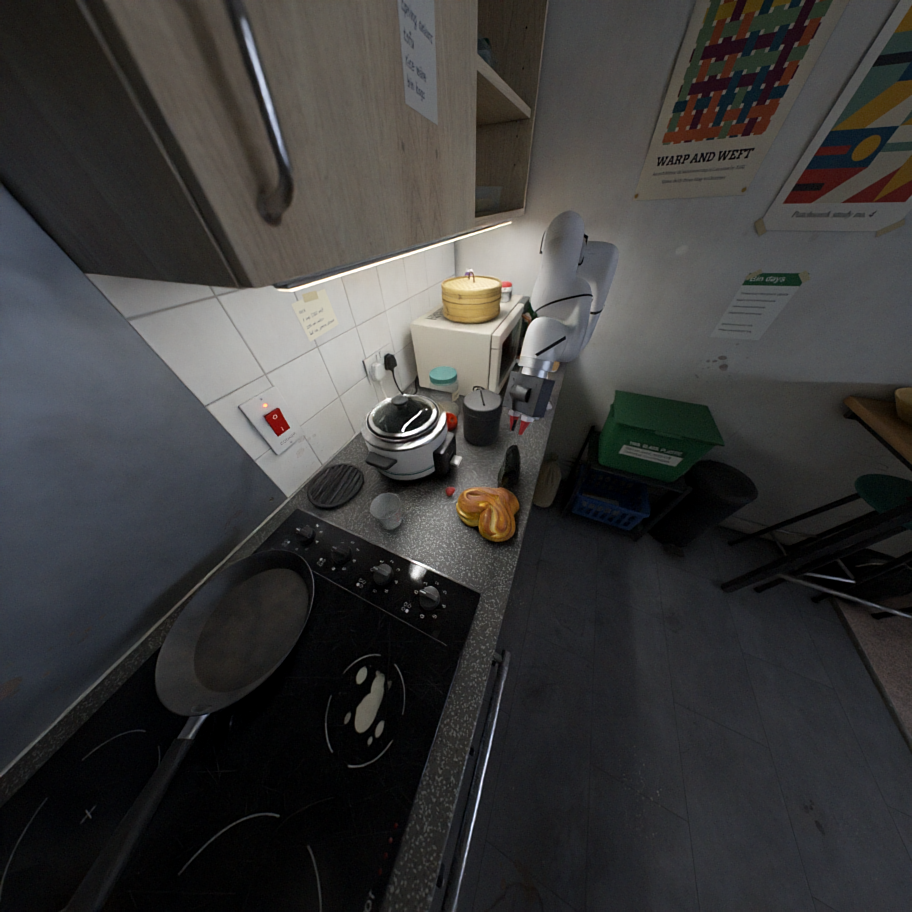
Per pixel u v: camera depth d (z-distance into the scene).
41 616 0.353
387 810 0.321
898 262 0.718
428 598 0.470
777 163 0.693
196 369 0.437
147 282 0.364
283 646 0.440
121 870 0.267
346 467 0.729
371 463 0.592
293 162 0.221
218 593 0.493
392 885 0.289
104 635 0.417
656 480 1.174
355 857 0.299
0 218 0.264
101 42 0.140
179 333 0.407
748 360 0.986
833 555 1.026
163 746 0.366
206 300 0.427
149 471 0.416
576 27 0.680
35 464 0.319
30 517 0.325
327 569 0.536
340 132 0.251
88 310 0.325
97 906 0.249
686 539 1.358
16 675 0.347
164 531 0.453
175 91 0.155
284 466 0.640
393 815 0.318
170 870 0.297
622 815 0.828
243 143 0.189
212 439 0.484
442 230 0.458
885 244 0.708
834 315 0.828
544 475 1.514
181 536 0.479
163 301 0.383
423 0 0.298
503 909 0.725
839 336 0.853
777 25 0.581
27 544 0.328
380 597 0.494
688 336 1.012
